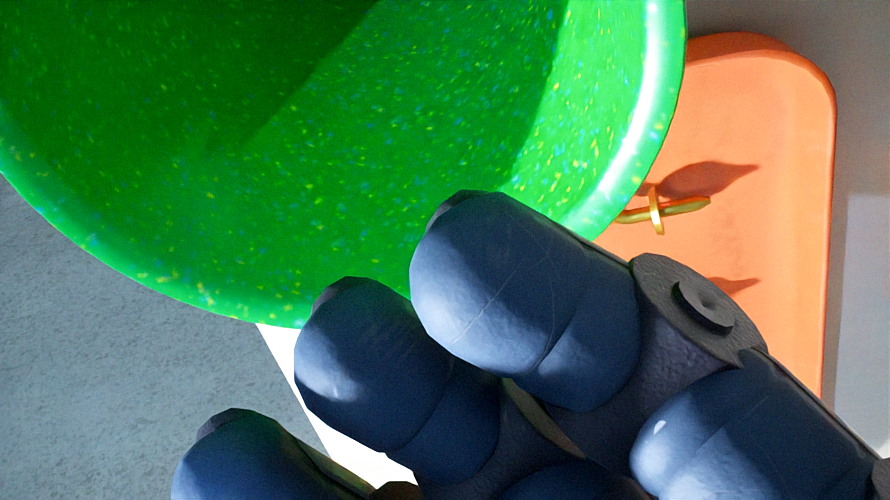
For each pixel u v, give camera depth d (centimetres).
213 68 15.3
